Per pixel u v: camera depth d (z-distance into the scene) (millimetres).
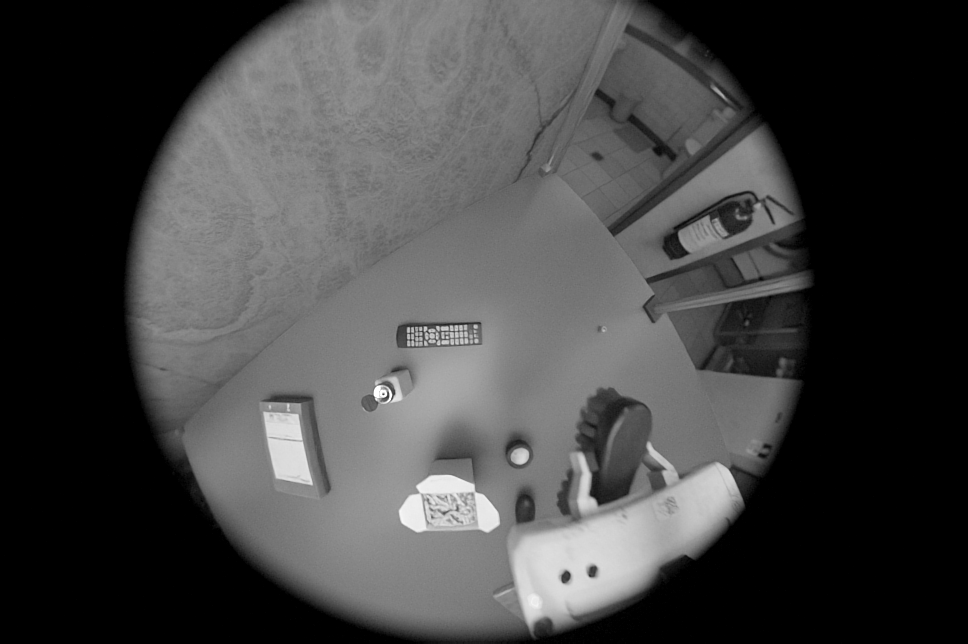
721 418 656
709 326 1286
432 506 259
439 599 271
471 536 324
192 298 177
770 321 1104
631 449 105
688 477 83
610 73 1579
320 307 440
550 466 362
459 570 298
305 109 131
